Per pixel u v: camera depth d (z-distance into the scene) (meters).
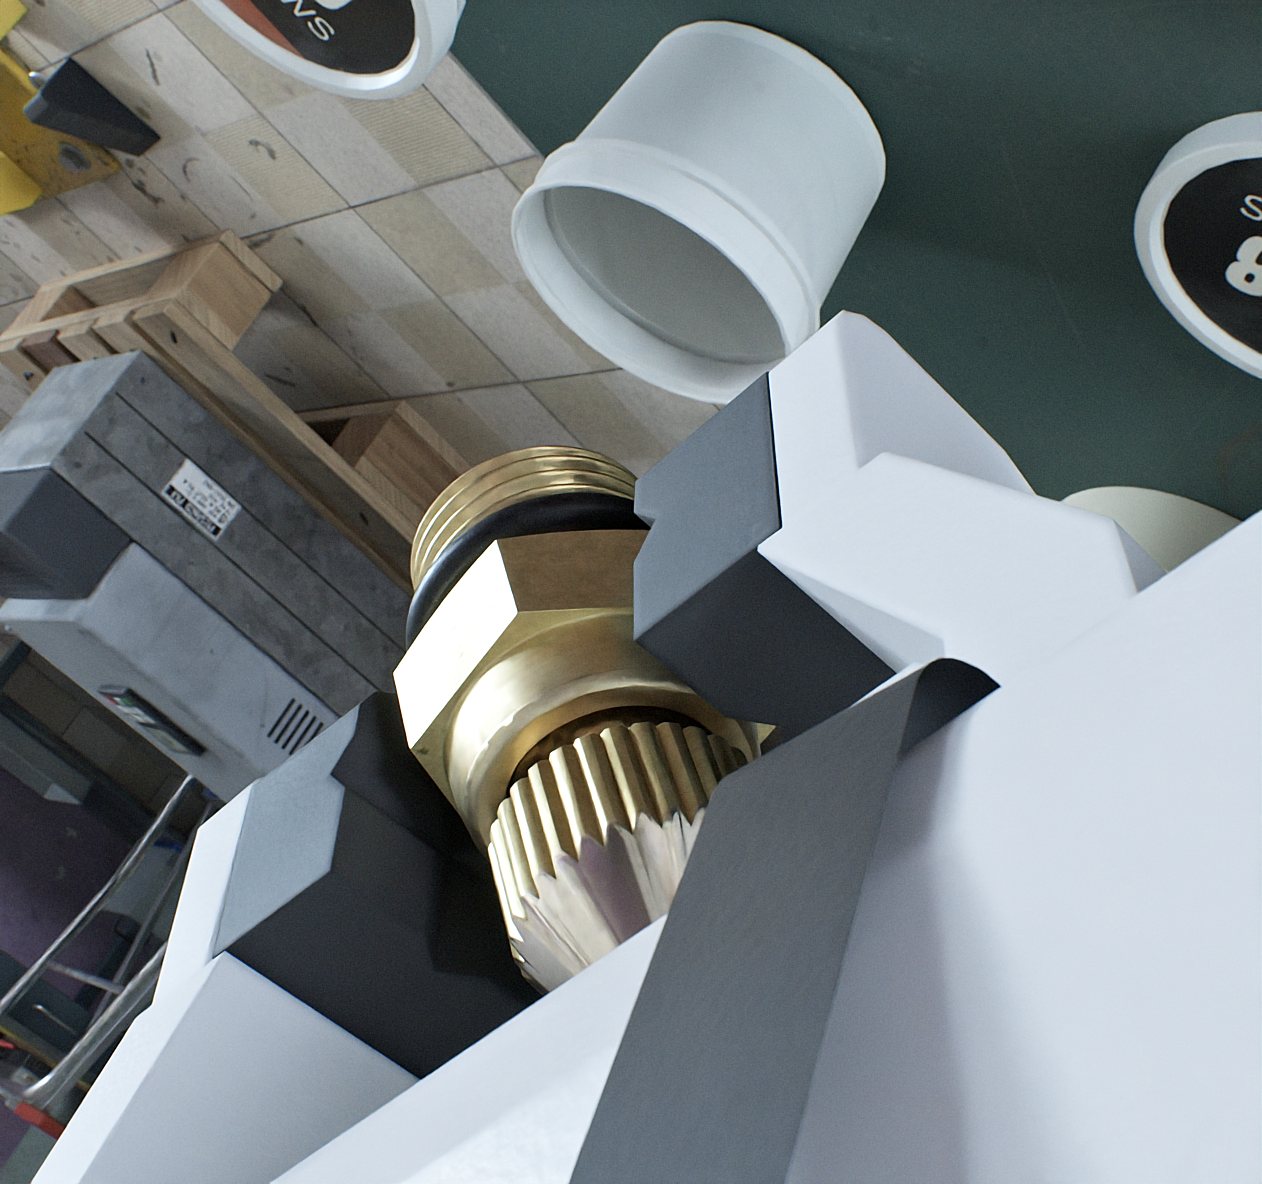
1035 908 0.053
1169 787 0.052
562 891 0.100
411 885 0.113
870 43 0.489
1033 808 0.055
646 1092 0.055
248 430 2.820
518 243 0.521
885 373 0.105
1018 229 0.517
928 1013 0.054
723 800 0.067
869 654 0.100
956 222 0.528
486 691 0.110
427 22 0.455
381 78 0.487
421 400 2.795
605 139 0.488
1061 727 0.057
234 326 2.669
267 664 2.873
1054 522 0.078
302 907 0.110
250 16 0.495
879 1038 0.054
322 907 0.110
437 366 2.683
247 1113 0.110
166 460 2.778
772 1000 0.054
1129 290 0.515
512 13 0.552
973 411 0.595
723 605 0.099
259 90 2.336
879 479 0.091
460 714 0.111
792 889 0.058
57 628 2.786
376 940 0.112
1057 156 0.488
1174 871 0.050
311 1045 0.113
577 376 2.507
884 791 0.059
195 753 2.919
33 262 3.101
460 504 0.123
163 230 2.773
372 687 2.971
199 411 2.807
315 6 0.477
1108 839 0.053
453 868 0.120
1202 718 0.053
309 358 2.871
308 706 2.912
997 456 0.112
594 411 2.560
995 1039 0.051
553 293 0.537
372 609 2.971
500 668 0.110
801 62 0.500
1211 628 0.055
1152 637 0.057
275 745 2.881
